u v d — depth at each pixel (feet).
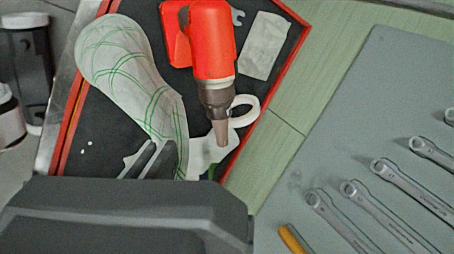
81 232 0.288
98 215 0.303
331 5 2.086
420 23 1.477
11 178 4.563
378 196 1.436
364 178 1.529
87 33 1.059
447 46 1.295
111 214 0.304
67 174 1.751
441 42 1.325
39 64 3.429
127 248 0.270
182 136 0.783
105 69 0.757
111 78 0.715
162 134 0.594
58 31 3.849
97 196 0.332
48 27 3.751
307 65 2.152
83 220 0.302
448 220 1.076
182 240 0.280
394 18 1.624
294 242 1.714
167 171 0.498
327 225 1.642
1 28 3.278
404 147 1.385
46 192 0.338
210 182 0.353
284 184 2.002
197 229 0.294
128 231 0.291
